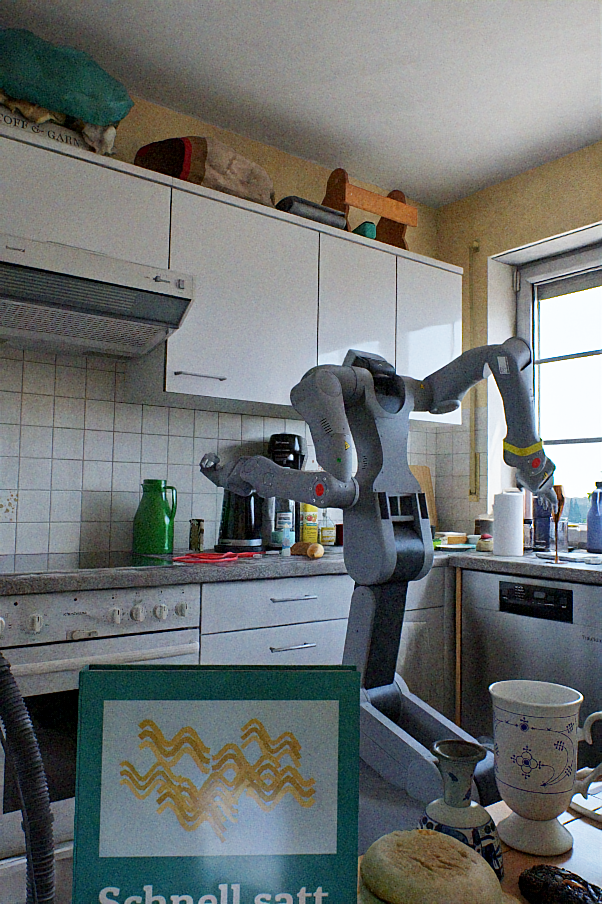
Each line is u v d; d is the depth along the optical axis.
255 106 2.603
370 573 1.789
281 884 0.409
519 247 3.075
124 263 1.937
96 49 2.280
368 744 1.761
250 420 2.772
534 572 2.245
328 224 2.641
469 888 0.468
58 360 2.328
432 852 0.504
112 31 2.189
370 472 1.853
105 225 2.101
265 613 2.074
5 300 1.846
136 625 1.833
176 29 2.174
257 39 2.216
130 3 2.061
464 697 2.467
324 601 2.208
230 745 0.412
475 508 3.191
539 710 0.620
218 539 2.477
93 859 0.403
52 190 2.009
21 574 1.699
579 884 0.534
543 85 2.433
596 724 2.071
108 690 0.409
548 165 2.973
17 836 1.636
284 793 0.412
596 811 0.711
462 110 2.602
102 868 0.403
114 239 2.116
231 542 2.431
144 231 2.176
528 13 2.071
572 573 2.138
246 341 2.386
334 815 0.414
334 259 2.634
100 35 2.209
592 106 2.556
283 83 2.453
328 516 2.919
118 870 0.403
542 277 3.199
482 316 3.215
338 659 2.233
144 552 2.334
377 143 2.860
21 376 2.255
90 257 1.879
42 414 2.291
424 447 3.357
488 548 2.712
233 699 0.414
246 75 2.410
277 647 2.095
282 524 2.576
